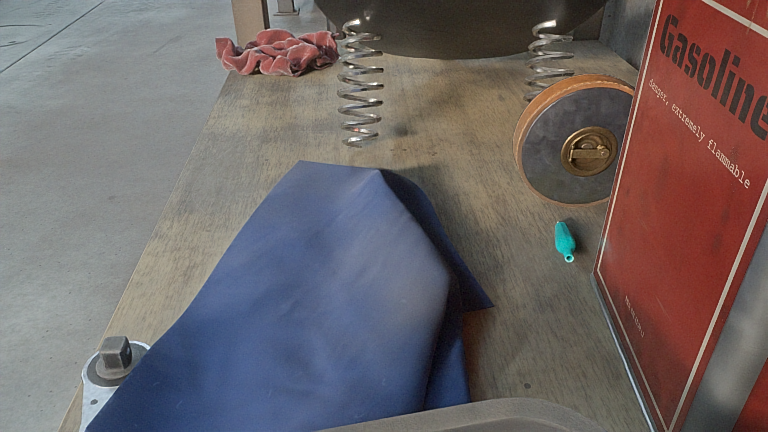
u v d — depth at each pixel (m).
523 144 0.452
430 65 0.789
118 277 0.763
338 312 0.369
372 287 0.377
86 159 1.047
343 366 0.331
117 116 1.209
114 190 0.953
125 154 1.062
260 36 0.784
